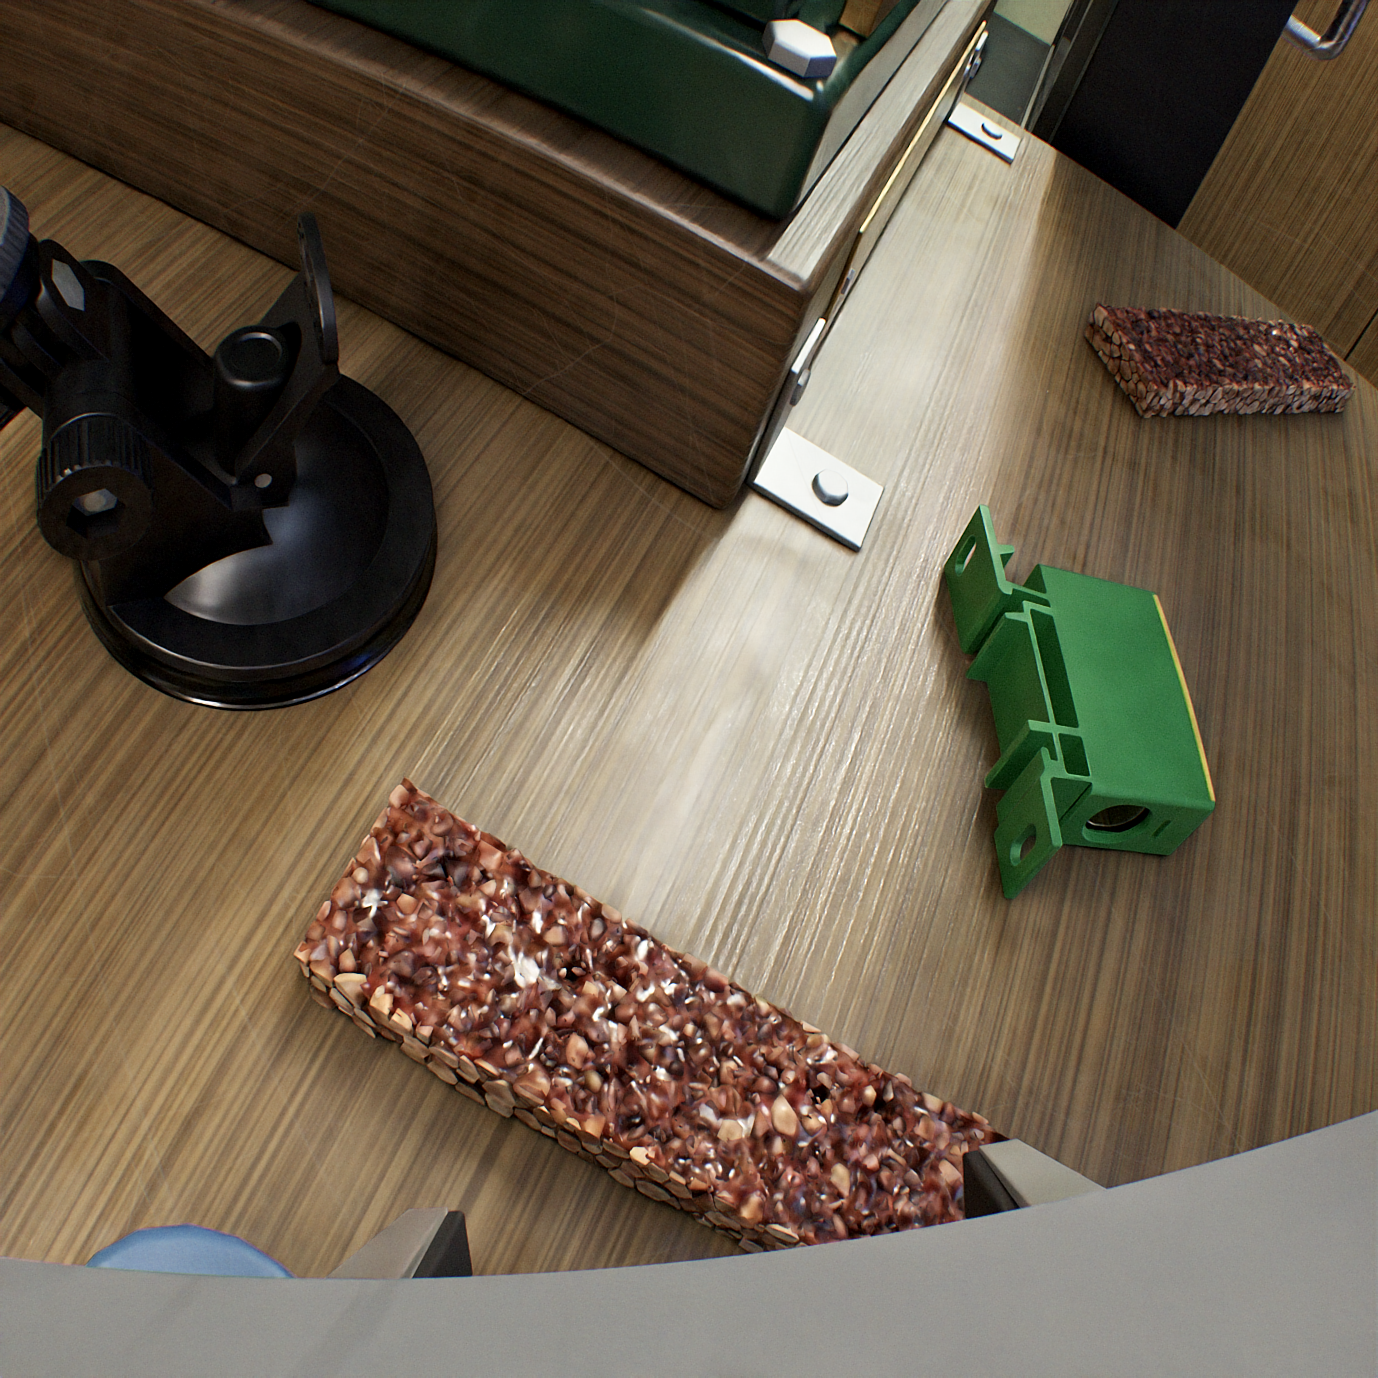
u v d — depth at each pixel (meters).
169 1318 0.053
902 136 0.249
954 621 0.250
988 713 0.239
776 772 0.217
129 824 0.175
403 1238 0.111
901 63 0.271
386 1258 0.105
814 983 0.196
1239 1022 0.217
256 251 0.250
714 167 0.205
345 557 0.200
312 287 0.176
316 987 0.168
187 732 0.186
